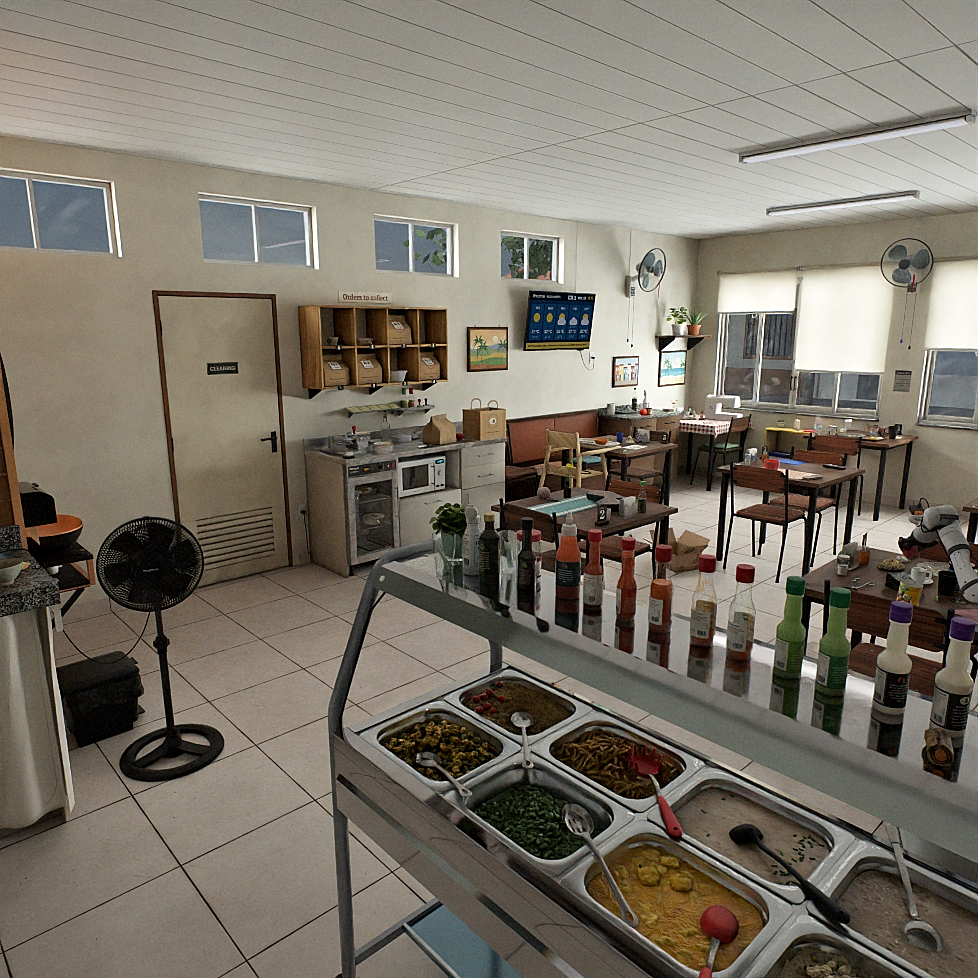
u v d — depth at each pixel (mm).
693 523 6803
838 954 1185
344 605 4808
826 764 1012
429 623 4513
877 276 7240
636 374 8193
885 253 7195
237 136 3964
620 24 2506
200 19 2460
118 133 3902
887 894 1317
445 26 2521
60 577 3466
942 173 4950
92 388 4453
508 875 1347
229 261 4966
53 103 3376
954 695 1021
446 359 5945
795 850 1423
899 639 1076
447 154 4387
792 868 1334
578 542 4653
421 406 6084
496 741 1776
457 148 4240
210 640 4272
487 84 3124
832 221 7199
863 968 1158
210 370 4926
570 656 1350
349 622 4530
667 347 8556
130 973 2069
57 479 4404
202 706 3528
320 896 2348
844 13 2420
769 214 6423
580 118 3635
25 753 2538
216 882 2408
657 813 1497
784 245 7915
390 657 4048
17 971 2076
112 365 4509
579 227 7189
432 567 1776
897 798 944
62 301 4269
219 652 4114
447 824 1474
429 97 3301
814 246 7684
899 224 7066
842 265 7432
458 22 2488
